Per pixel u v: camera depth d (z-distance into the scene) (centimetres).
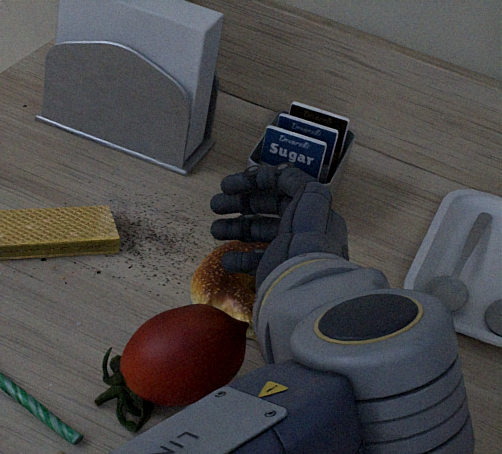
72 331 71.3
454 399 45.0
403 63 88.6
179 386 63.2
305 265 53.0
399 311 45.3
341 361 43.5
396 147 92.6
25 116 89.5
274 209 68.7
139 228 80.6
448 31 90.4
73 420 65.5
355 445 43.1
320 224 59.0
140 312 73.6
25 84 93.2
